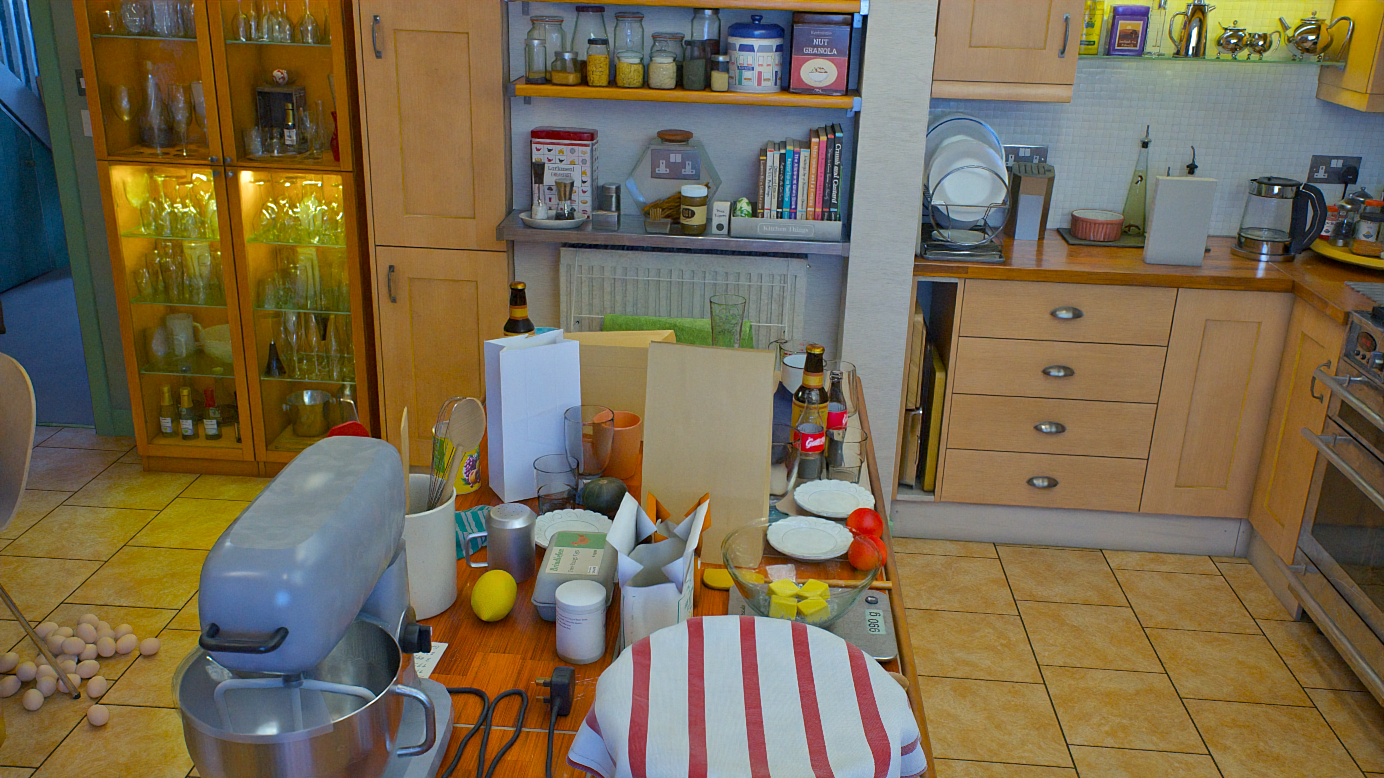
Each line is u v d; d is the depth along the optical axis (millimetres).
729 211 3389
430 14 3355
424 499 1659
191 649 3104
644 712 1191
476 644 1550
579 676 1490
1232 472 3609
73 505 3846
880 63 3198
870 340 3462
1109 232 3695
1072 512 3730
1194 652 3233
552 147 3437
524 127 3534
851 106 3236
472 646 1545
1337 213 3796
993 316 3493
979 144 3455
